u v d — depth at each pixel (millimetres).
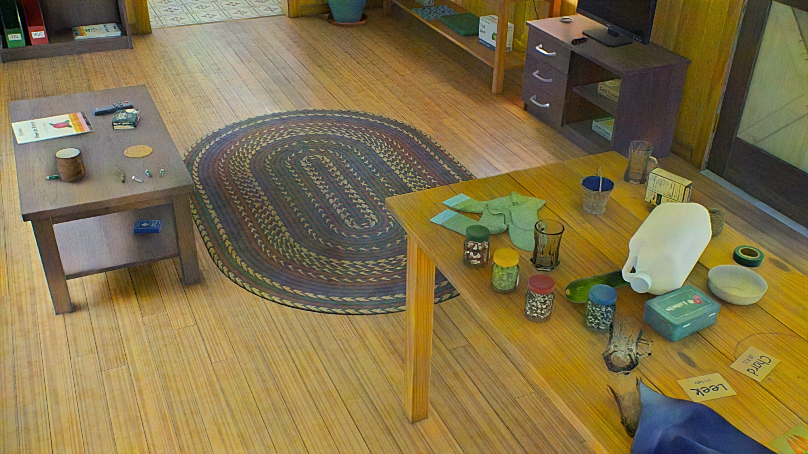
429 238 1939
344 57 5155
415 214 2035
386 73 4929
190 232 2906
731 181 3748
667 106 3846
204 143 4034
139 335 2762
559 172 2247
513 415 2470
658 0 3939
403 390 2555
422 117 4375
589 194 2021
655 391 1446
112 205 2710
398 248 3245
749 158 3622
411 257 2140
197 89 4650
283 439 2370
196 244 3256
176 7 5990
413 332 2245
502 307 1711
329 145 4043
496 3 4471
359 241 3282
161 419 2430
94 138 3084
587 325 1665
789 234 3405
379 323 2840
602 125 4013
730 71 3619
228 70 4919
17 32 4886
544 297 1661
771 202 3560
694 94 3846
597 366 1557
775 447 1388
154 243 2998
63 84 4669
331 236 3314
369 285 3022
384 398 2521
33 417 2431
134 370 2612
